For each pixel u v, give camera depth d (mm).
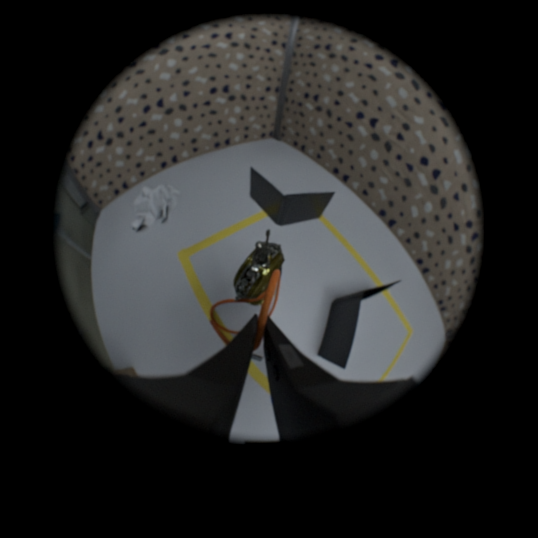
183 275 226
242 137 496
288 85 355
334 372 147
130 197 314
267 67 274
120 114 143
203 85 245
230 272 242
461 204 102
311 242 294
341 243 300
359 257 284
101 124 110
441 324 147
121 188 304
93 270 168
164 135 303
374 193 349
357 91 207
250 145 513
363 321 203
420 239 252
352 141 325
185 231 276
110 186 262
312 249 285
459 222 118
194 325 181
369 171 330
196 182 363
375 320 202
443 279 179
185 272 230
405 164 223
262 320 68
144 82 122
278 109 456
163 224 278
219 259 253
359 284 248
